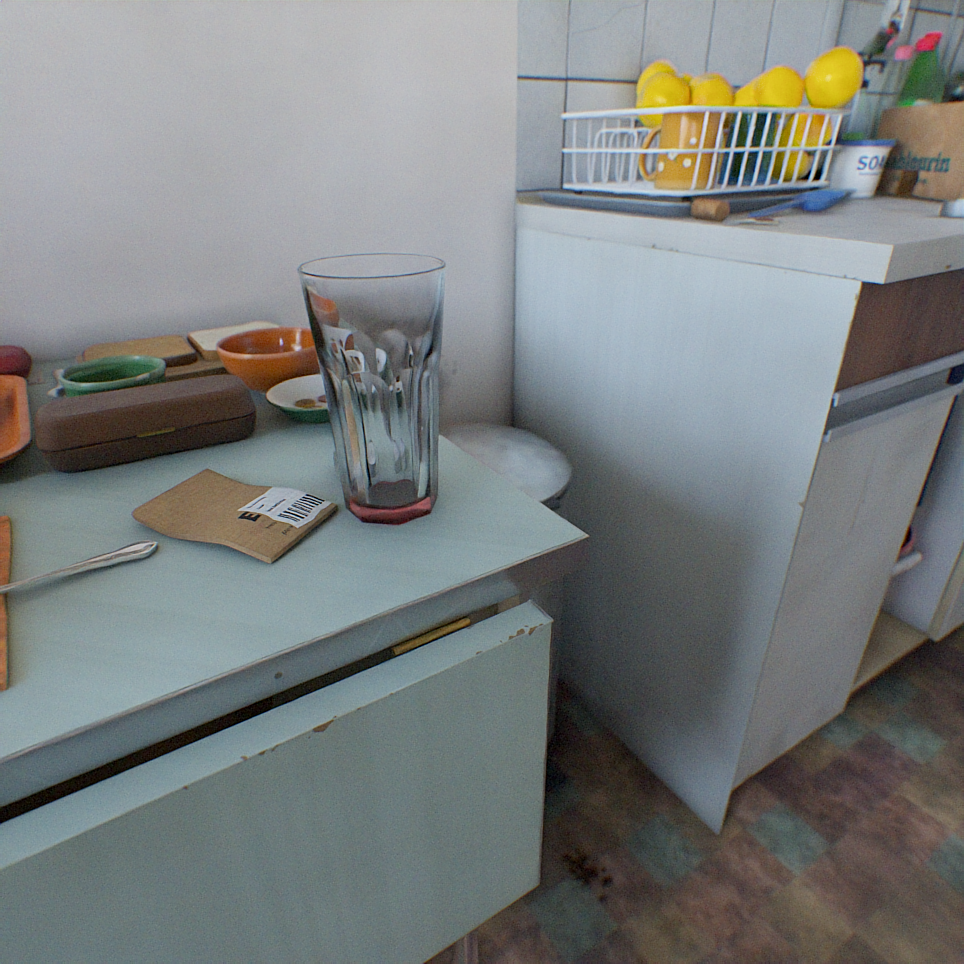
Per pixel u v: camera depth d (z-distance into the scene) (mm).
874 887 944
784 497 754
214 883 325
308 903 371
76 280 767
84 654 328
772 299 703
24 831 273
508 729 410
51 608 361
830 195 863
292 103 816
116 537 426
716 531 856
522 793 448
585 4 973
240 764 304
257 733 318
